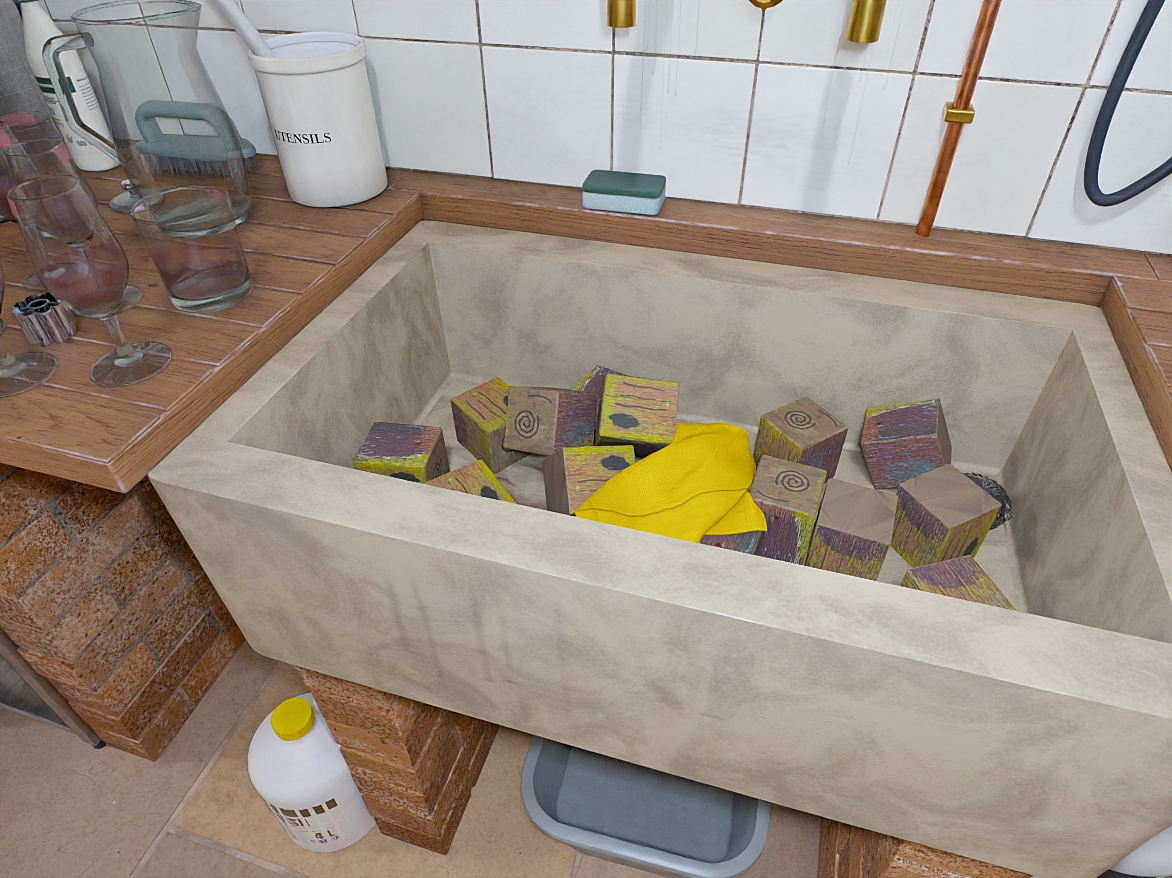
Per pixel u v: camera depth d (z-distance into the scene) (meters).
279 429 0.660
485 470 0.747
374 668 0.667
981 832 0.547
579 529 0.520
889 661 0.447
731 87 0.769
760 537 0.680
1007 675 0.430
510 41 0.805
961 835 0.559
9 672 1.313
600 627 0.515
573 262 0.826
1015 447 0.802
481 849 1.141
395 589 0.564
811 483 0.713
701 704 0.543
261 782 1.022
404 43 0.839
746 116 0.783
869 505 0.690
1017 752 0.470
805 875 1.107
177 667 1.255
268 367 0.675
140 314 0.681
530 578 0.501
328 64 0.762
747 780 0.600
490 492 0.723
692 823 1.162
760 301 0.790
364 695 0.831
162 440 0.575
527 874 1.113
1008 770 0.486
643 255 0.833
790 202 0.827
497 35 0.804
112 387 0.595
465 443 0.862
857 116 0.752
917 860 0.708
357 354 0.761
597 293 0.842
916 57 0.704
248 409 0.628
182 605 1.244
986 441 0.814
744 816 1.096
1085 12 0.643
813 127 0.771
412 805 1.024
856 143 0.768
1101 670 0.431
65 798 1.203
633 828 1.157
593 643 0.531
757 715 0.531
